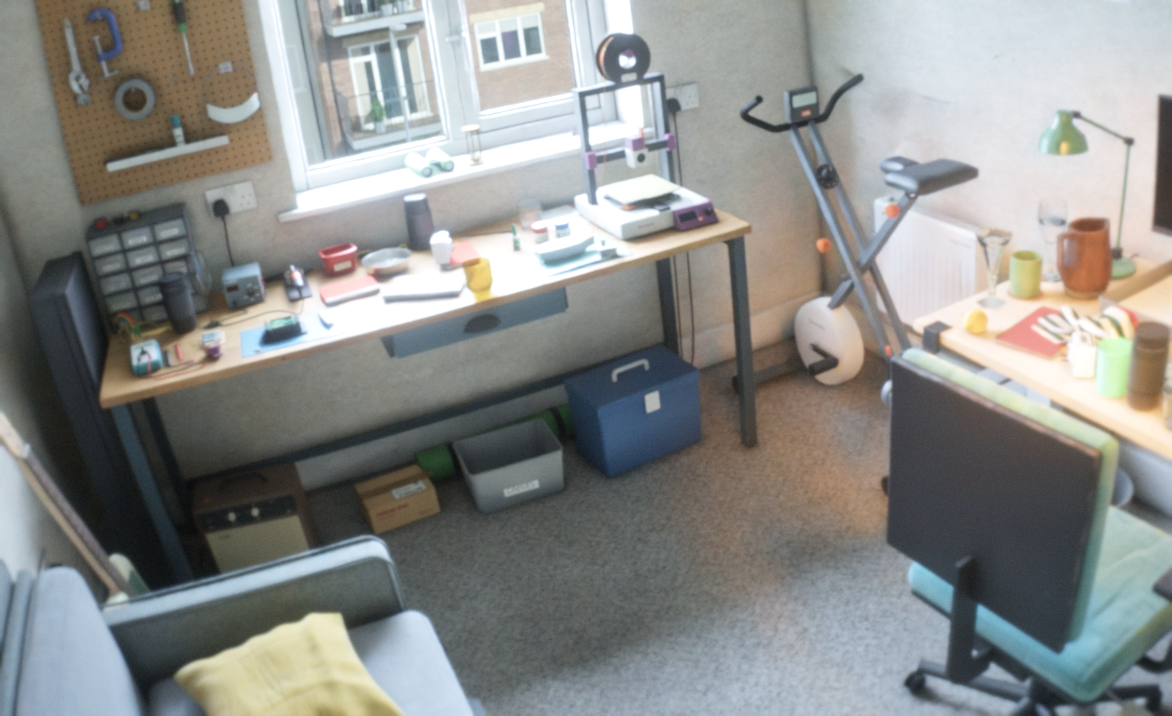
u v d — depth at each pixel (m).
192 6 2.528
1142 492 2.300
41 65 2.403
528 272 2.586
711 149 3.351
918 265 2.971
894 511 1.508
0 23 2.327
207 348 2.264
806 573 2.332
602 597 2.359
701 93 3.285
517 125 3.274
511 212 3.096
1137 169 2.175
